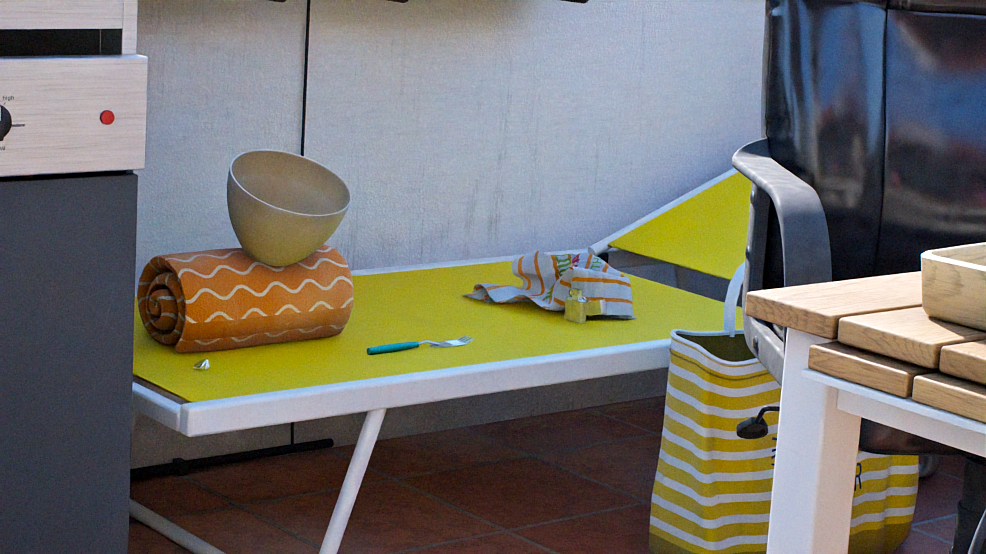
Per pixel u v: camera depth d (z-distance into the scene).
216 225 3.388
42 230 2.424
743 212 3.810
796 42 2.576
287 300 2.998
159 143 3.292
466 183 3.700
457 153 3.674
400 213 3.620
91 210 2.459
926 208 2.610
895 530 3.231
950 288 1.414
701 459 2.992
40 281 2.435
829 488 1.499
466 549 3.143
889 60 2.610
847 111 2.568
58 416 2.486
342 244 3.555
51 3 2.391
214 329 2.927
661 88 3.954
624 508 3.389
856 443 1.508
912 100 2.612
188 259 2.941
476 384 2.915
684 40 3.967
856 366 1.397
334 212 3.040
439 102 3.626
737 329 3.261
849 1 2.586
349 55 3.487
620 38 3.863
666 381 4.119
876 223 2.600
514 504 3.374
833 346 1.428
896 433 2.188
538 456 3.650
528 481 3.502
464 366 2.921
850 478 1.512
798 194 2.355
